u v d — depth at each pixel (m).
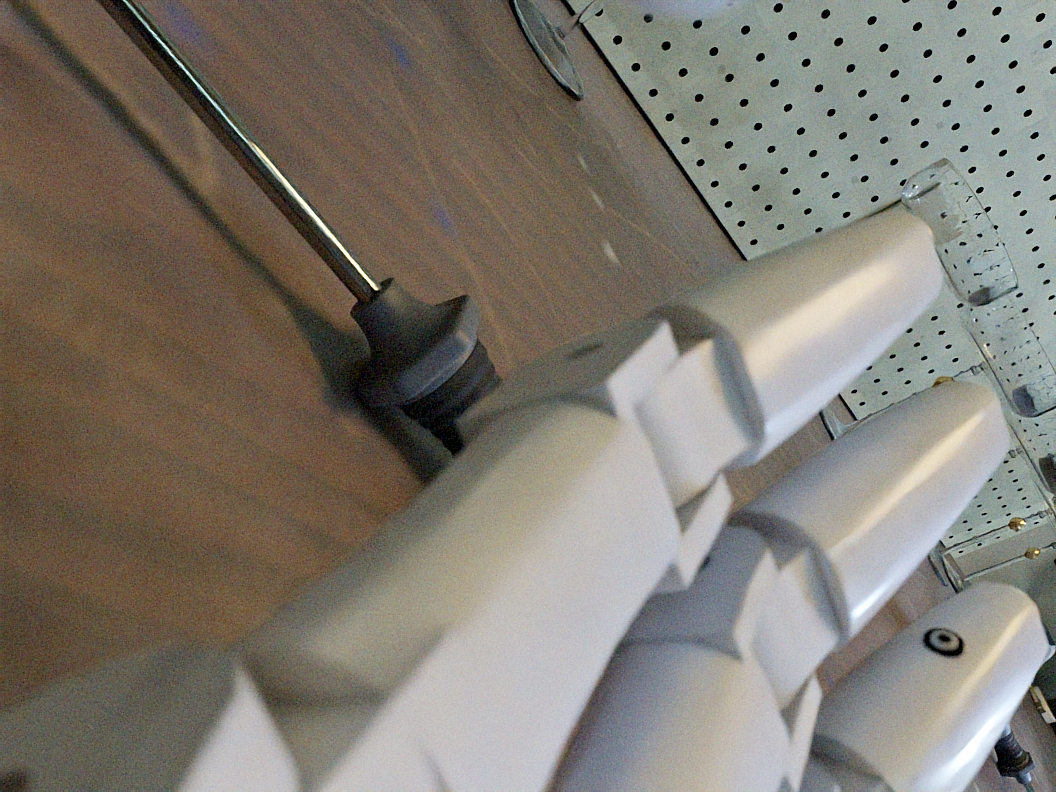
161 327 0.122
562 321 0.270
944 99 0.654
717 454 0.061
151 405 0.114
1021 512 1.110
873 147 0.681
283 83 0.188
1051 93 0.657
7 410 0.096
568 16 0.574
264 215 0.157
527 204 0.297
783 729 0.059
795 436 0.549
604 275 0.339
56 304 0.108
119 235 0.124
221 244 0.143
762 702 0.057
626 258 0.385
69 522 0.096
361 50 0.235
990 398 0.084
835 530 0.069
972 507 1.091
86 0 0.143
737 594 0.061
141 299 0.121
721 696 0.054
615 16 0.586
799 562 0.068
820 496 0.072
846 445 0.078
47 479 0.096
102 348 0.111
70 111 0.127
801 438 0.566
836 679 0.349
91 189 0.123
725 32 0.601
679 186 0.639
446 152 0.254
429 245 0.213
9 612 0.086
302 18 0.212
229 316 0.136
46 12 0.133
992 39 0.620
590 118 0.469
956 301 0.816
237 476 0.121
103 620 0.094
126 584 0.098
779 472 0.450
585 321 0.290
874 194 0.715
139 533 0.103
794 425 0.065
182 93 0.133
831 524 0.070
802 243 0.071
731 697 0.055
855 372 0.069
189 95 0.132
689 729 0.051
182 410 0.118
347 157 0.197
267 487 0.125
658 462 0.056
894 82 0.640
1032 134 0.711
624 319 0.333
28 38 0.127
